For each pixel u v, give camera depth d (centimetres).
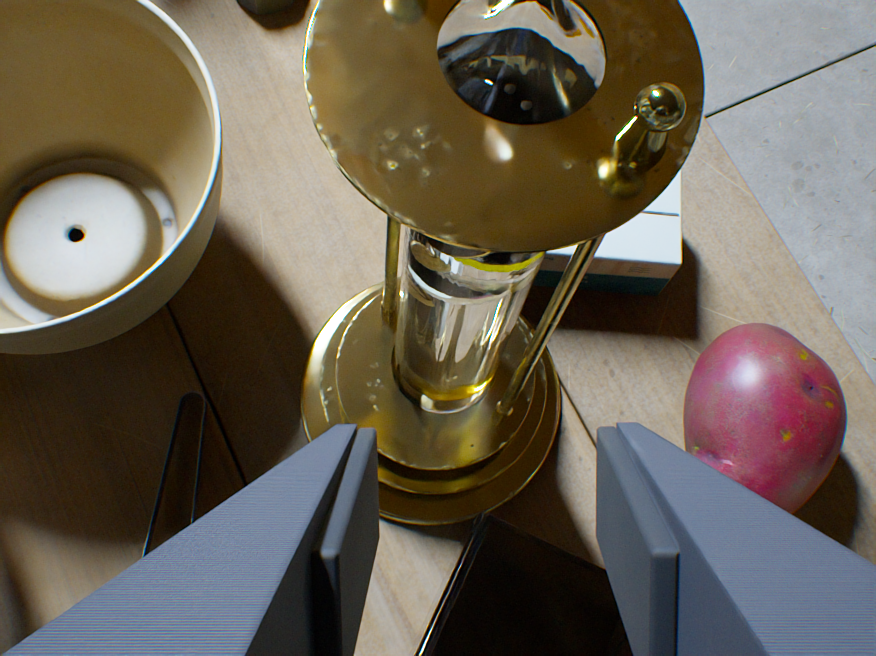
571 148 22.0
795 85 150.2
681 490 8.0
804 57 151.9
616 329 50.8
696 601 6.8
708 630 6.5
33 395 48.0
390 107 22.0
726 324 51.2
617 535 9.0
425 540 46.9
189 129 47.3
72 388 48.2
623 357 50.3
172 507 46.7
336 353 46.7
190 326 49.5
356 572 8.5
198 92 43.9
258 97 53.7
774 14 154.0
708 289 51.8
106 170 51.4
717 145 54.5
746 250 52.6
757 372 43.1
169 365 48.8
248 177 52.2
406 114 22.0
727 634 6.0
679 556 7.3
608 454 9.6
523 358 36.8
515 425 44.5
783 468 42.6
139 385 48.4
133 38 45.4
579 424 49.1
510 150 21.9
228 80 53.9
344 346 45.2
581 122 22.2
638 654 8.0
